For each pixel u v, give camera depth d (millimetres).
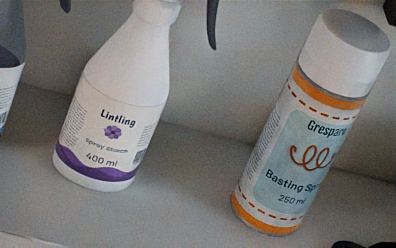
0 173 963
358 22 955
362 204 1117
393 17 1013
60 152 983
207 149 1098
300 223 1057
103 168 973
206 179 1060
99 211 970
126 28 924
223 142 1117
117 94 933
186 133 1107
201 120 1115
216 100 1103
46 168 990
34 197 955
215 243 991
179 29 1056
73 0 1034
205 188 1048
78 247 926
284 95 973
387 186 1158
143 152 985
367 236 1077
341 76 933
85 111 951
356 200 1118
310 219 1067
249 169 1015
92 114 948
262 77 1090
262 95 1102
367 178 1156
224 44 1067
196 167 1069
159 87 943
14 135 1011
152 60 928
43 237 920
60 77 1080
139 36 919
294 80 962
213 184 1057
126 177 990
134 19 918
